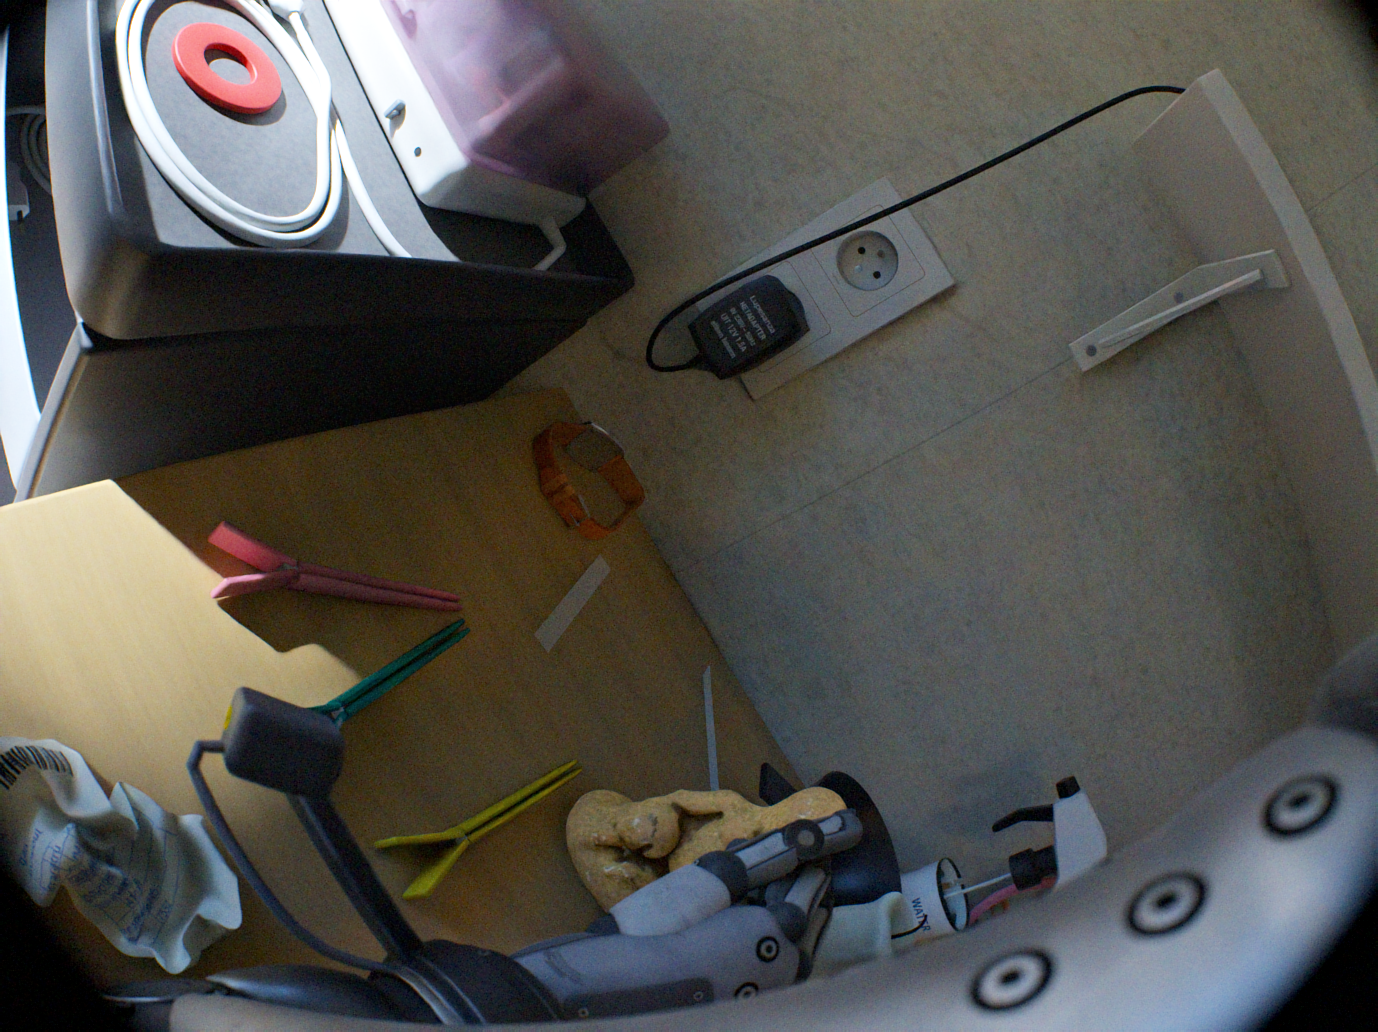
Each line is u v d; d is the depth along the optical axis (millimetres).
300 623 239
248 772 117
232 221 216
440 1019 113
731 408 493
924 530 465
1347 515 286
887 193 427
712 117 461
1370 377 230
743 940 161
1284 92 322
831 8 420
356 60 337
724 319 437
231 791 178
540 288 371
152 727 165
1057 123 389
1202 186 301
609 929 161
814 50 430
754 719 501
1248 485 385
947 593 467
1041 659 452
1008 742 468
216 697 192
